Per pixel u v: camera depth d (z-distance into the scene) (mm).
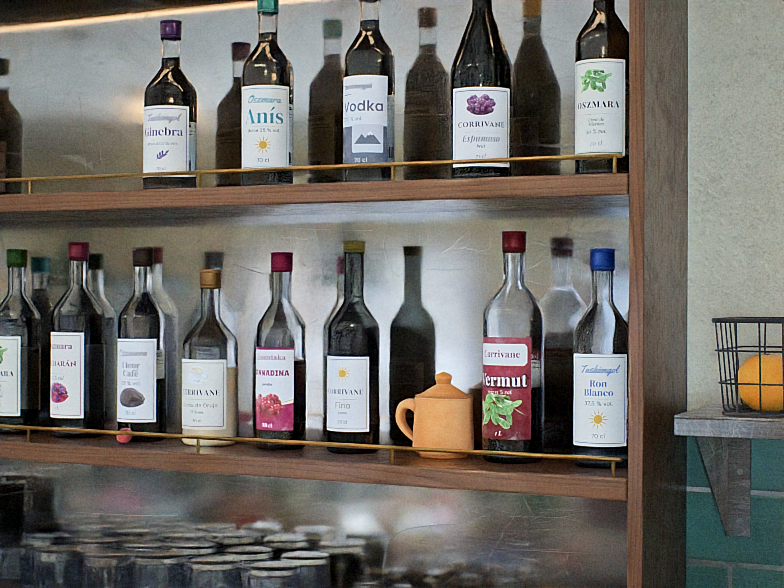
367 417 2017
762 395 1721
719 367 1754
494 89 1925
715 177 1944
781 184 1906
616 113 1856
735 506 1926
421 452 1970
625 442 1863
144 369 2169
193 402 2115
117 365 2197
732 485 1928
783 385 1696
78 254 2243
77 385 2217
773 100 1911
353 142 2010
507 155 1938
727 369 1936
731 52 1936
